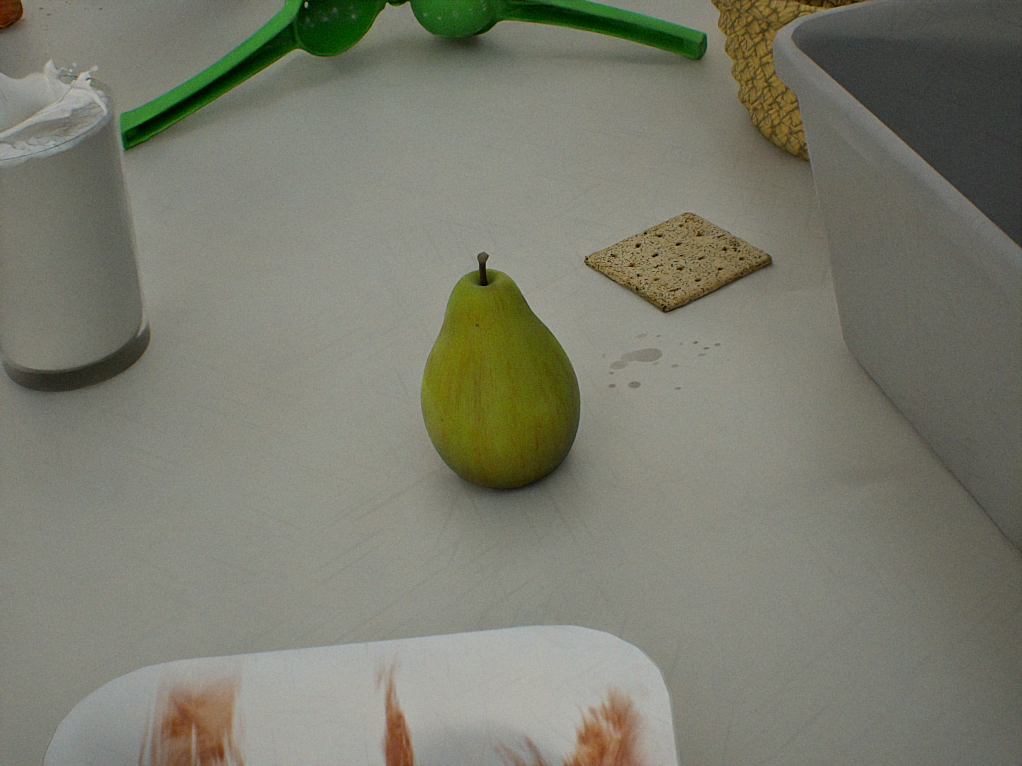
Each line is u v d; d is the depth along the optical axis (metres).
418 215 0.970
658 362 0.829
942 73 0.792
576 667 0.616
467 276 0.739
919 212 0.671
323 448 0.806
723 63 1.080
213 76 1.095
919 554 0.699
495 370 0.736
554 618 0.696
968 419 0.692
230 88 1.107
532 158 1.008
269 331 0.892
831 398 0.791
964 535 0.705
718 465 0.761
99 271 0.845
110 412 0.850
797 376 0.807
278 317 0.901
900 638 0.663
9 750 0.669
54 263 0.831
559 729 0.614
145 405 0.851
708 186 0.958
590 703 0.609
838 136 0.729
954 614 0.669
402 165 1.020
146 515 0.780
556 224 0.944
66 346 0.855
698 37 1.078
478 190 0.985
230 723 0.625
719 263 0.885
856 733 0.626
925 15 0.779
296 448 0.808
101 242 0.840
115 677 0.696
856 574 0.695
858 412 0.780
